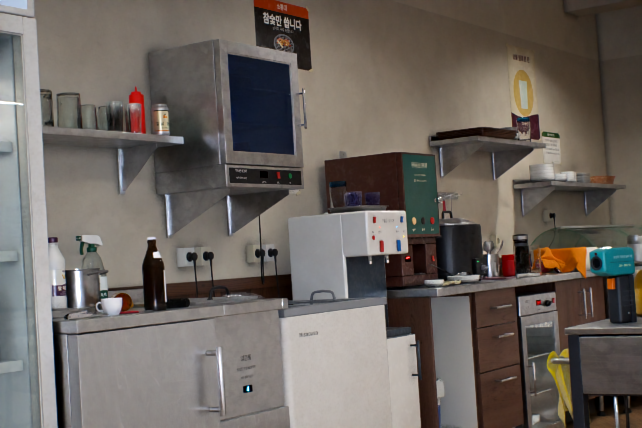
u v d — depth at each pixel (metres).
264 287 4.958
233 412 3.788
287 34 5.242
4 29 3.156
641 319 2.400
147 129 4.427
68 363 3.210
